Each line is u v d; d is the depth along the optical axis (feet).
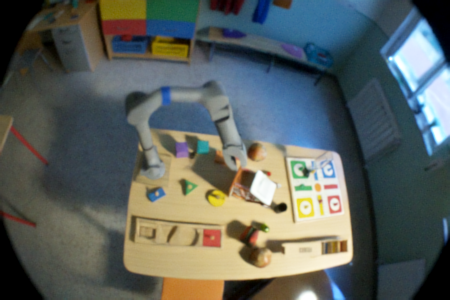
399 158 5.342
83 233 4.158
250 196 3.150
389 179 5.703
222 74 7.556
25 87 5.316
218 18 6.930
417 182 4.439
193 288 3.195
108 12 4.805
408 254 4.090
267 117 7.101
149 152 2.404
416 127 4.636
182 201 2.973
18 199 3.768
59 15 4.244
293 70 8.133
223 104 1.946
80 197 4.536
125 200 4.870
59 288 3.199
